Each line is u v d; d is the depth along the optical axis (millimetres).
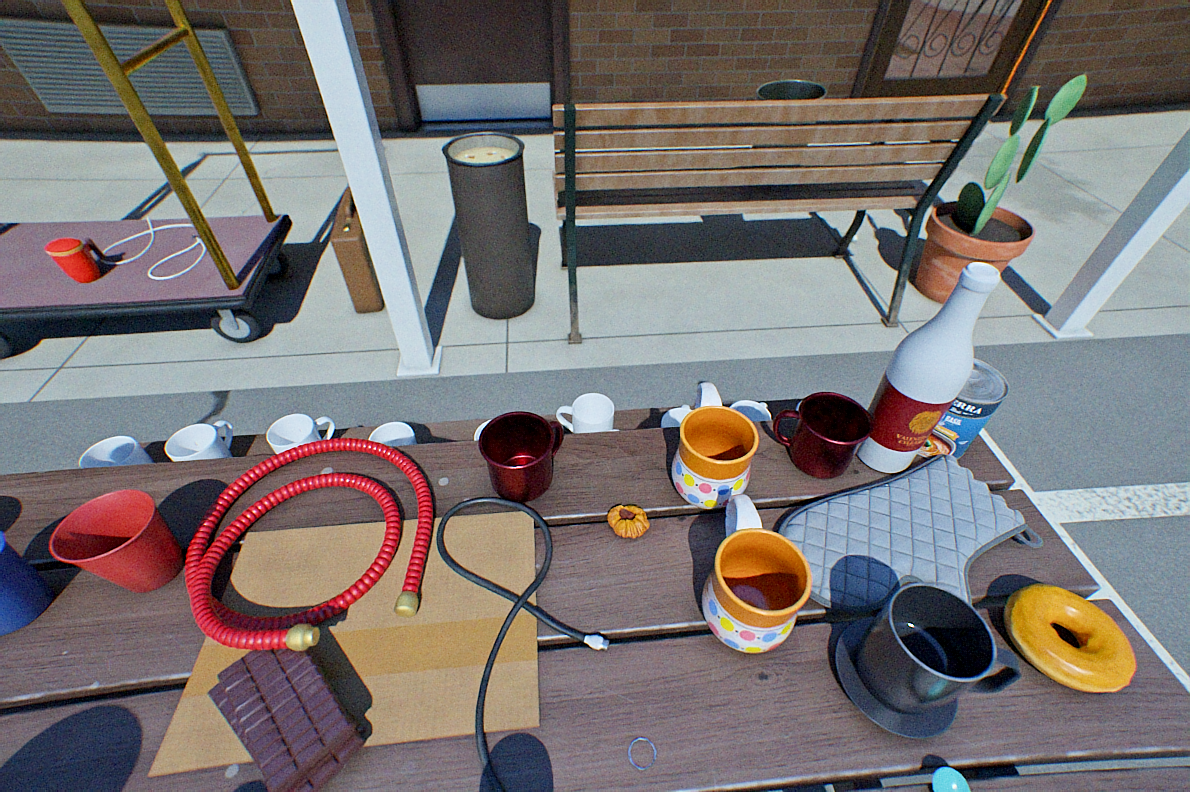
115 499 597
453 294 2257
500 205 1827
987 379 711
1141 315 2225
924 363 621
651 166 1704
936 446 743
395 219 1570
